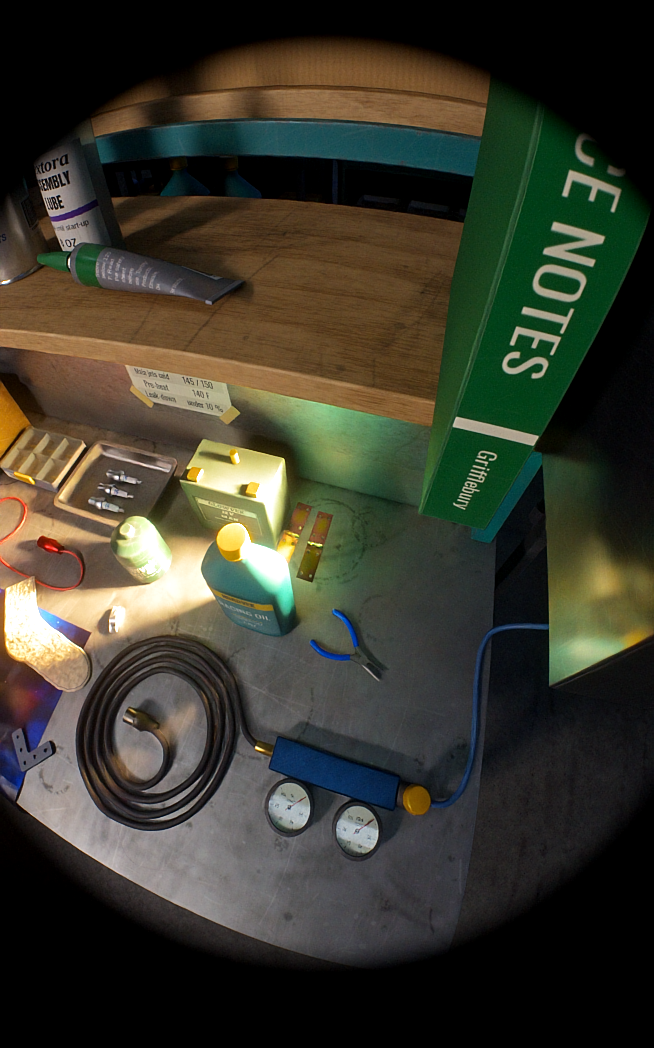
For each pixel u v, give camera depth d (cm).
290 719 52.0
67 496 70.5
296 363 22.2
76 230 26.0
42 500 71.9
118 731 50.6
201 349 23.0
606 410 12.6
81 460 73.4
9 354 69.3
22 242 28.3
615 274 7.4
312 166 267.6
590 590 11.5
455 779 47.6
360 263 28.9
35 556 65.3
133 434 80.1
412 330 23.9
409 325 24.2
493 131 13.2
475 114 28.7
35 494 72.7
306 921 39.2
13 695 52.3
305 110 32.2
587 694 12.1
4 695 52.1
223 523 64.6
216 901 40.1
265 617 50.6
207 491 57.7
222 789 47.2
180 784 46.8
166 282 24.4
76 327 25.0
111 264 25.0
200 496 59.6
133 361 24.6
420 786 42.0
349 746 50.1
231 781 47.8
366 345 23.1
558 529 14.8
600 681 10.9
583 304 8.2
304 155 32.0
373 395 21.2
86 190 24.5
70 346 25.2
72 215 25.1
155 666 55.6
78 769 47.6
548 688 135.2
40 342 25.7
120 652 55.8
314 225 33.0
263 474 58.3
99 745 48.8
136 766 48.3
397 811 45.8
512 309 8.9
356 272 28.1
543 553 165.3
